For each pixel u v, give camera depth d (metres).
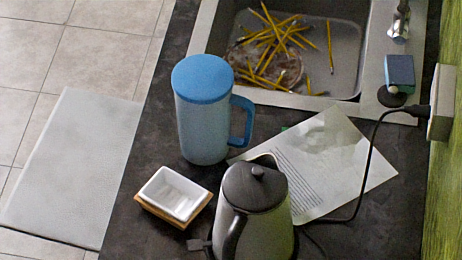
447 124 1.790
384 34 2.387
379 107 2.255
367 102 2.264
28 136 3.256
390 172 2.152
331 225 2.075
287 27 2.654
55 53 3.469
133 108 3.318
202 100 1.990
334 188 2.125
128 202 2.110
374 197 2.115
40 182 3.143
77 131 3.264
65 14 3.580
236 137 2.150
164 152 2.187
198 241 2.005
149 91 2.289
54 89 3.373
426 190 2.125
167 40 2.382
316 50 2.615
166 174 2.102
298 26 2.657
